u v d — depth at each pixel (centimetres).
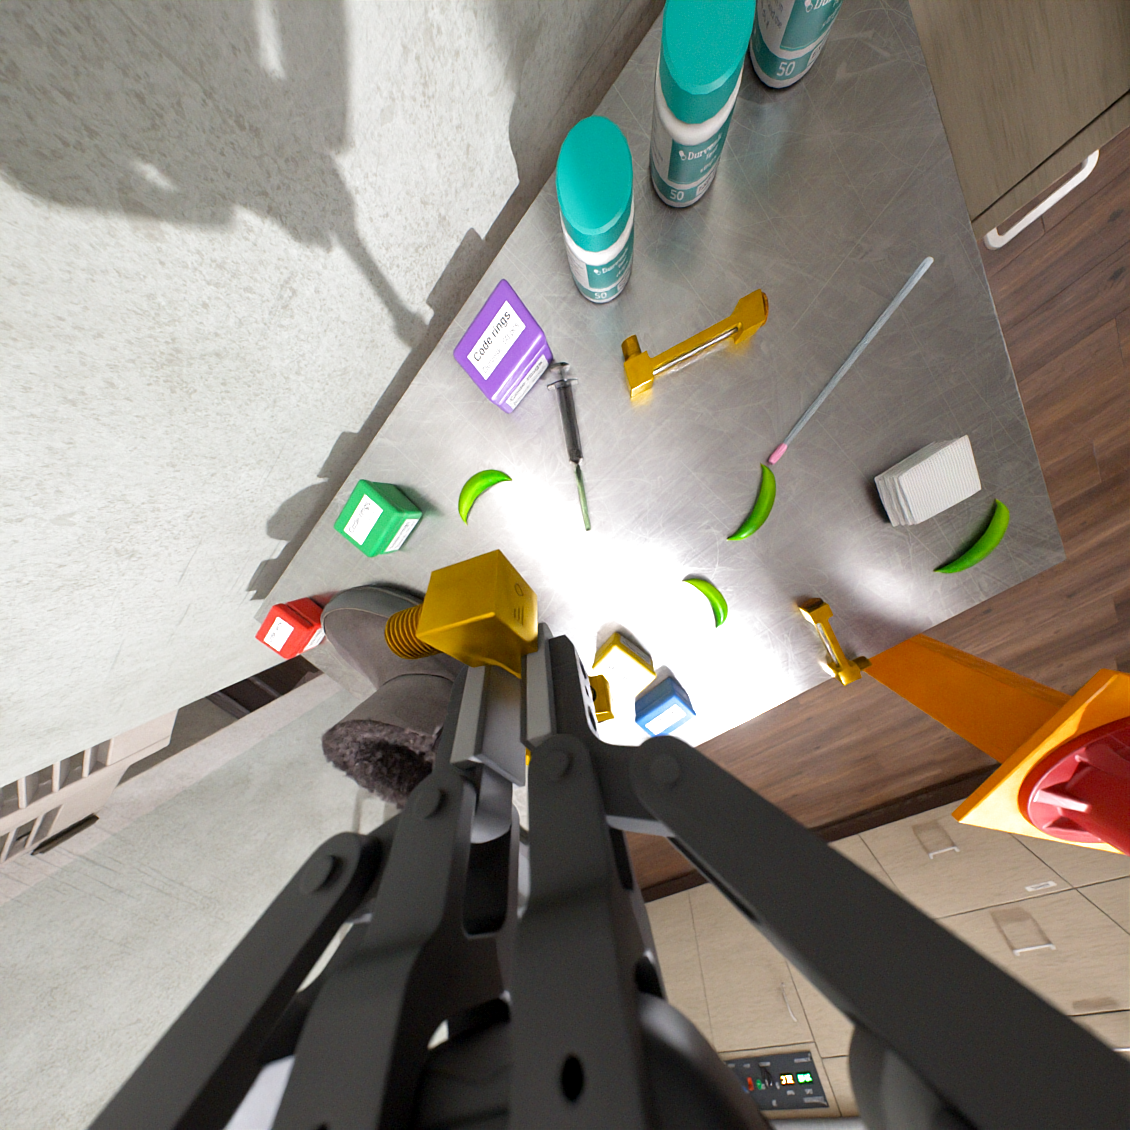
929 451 23.9
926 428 24.2
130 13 9.9
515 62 16.9
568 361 24.4
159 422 18.5
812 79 17.9
